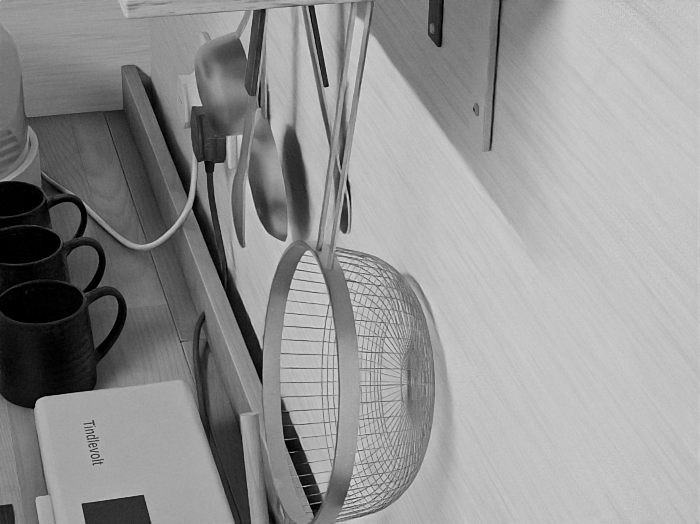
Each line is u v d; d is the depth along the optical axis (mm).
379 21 1077
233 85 1421
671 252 687
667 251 691
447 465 1038
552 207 813
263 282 1563
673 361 697
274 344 1137
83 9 2090
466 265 956
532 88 822
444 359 1019
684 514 703
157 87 2111
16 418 1565
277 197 1310
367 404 1222
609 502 784
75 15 2091
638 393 736
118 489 1358
